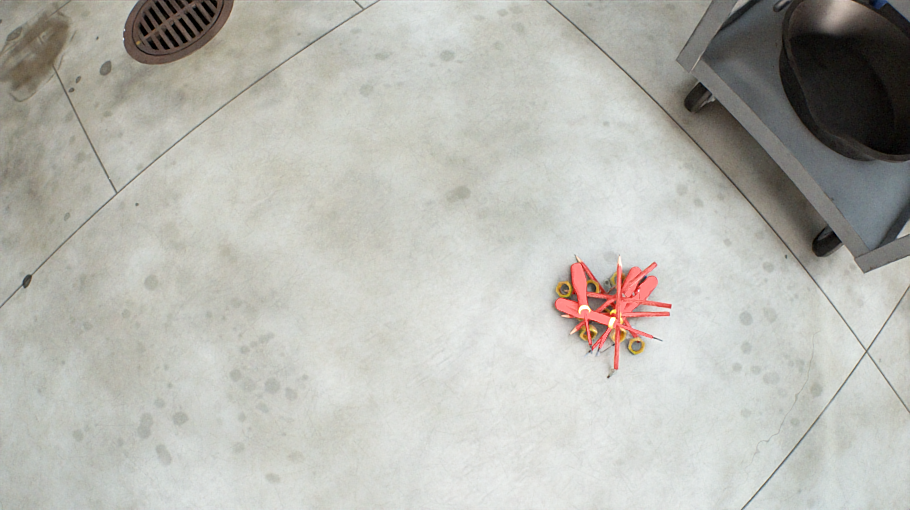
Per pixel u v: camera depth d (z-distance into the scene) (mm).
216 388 846
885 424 843
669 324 883
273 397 845
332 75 982
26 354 847
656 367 866
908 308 897
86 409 829
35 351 849
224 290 884
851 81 860
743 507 815
